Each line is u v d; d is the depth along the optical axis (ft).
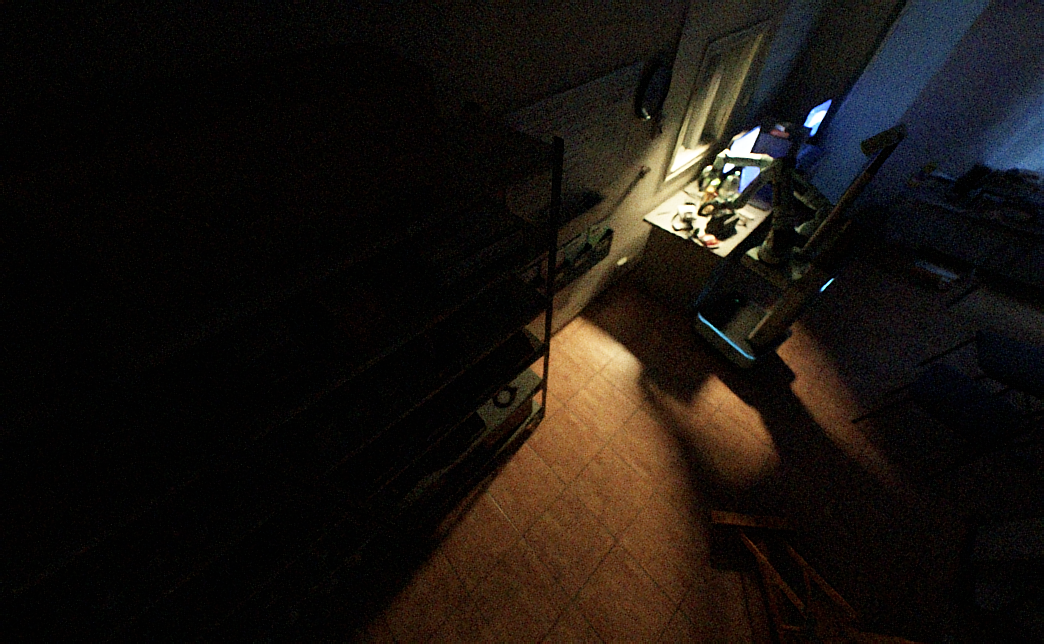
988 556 5.721
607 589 6.015
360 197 2.257
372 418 3.819
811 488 6.931
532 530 6.620
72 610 2.837
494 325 4.594
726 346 8.487
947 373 6.766
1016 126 8.523
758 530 6.333
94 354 1.830
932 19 8.821
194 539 2.998
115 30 2.075
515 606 5.908
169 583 2.932
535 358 5.663
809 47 10.610
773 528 6.174
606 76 5.123
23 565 2.113
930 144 9.855
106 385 1.787
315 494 3.612
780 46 9.029
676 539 6.452
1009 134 8.660
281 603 4.710
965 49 8.618
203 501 3.339
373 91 1.945
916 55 9.301
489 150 3.225
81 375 1.693
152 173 1.587
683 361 8.931
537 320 8.337
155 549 2.971
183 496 3.258
